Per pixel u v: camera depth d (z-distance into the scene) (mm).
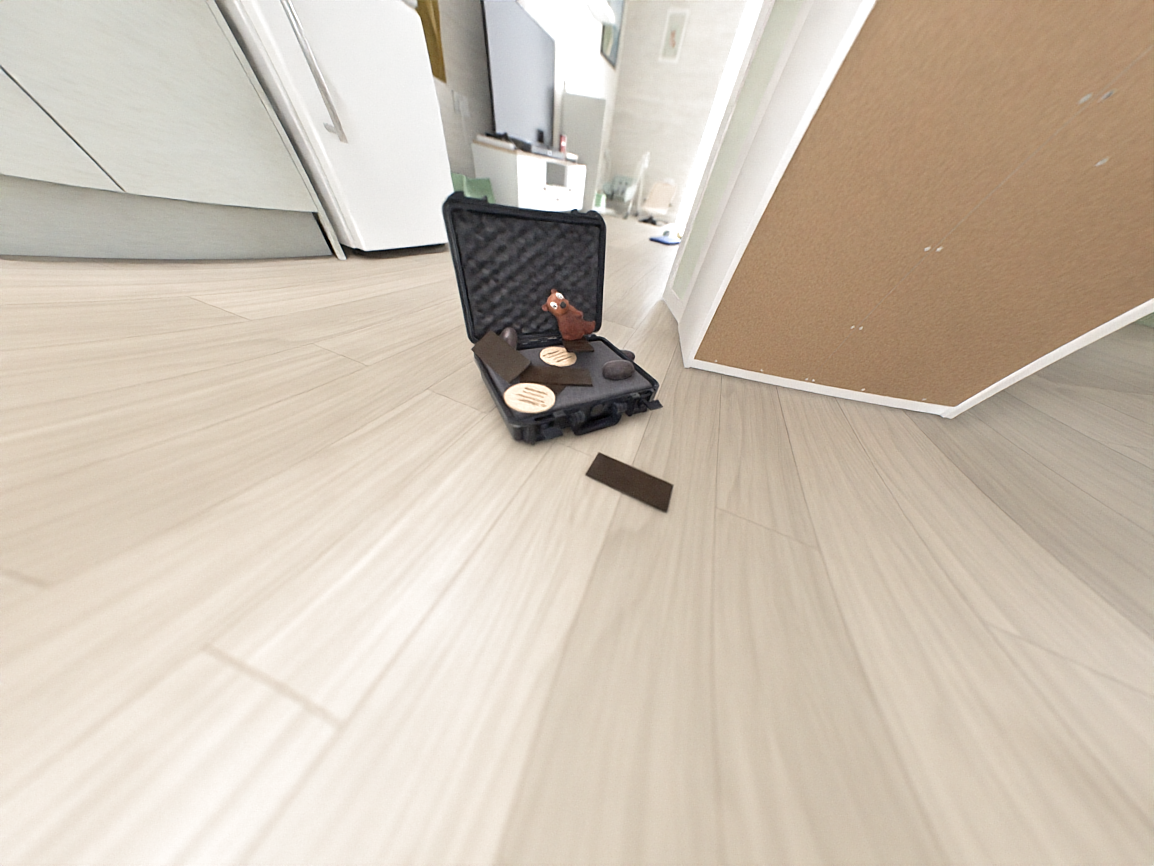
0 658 349
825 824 321
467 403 695
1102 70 593
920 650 445
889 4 565
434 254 1566
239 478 487
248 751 304
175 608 371
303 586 389
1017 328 797
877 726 377
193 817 286
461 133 2248
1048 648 486
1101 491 773
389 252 1461
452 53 2070
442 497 500
